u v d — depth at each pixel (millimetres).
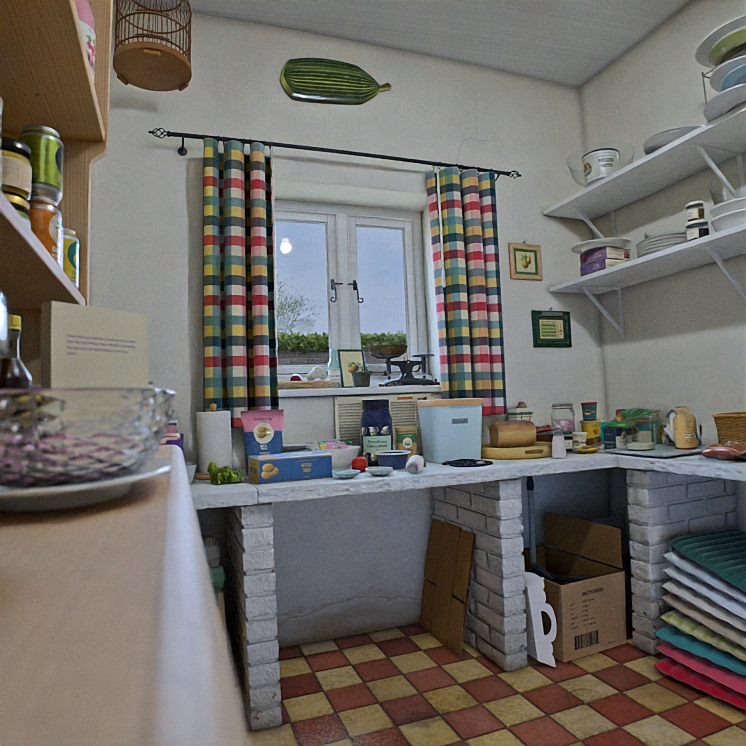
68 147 1013
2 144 722
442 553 2386
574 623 2061
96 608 178
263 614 1699
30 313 973
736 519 2223
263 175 2266
